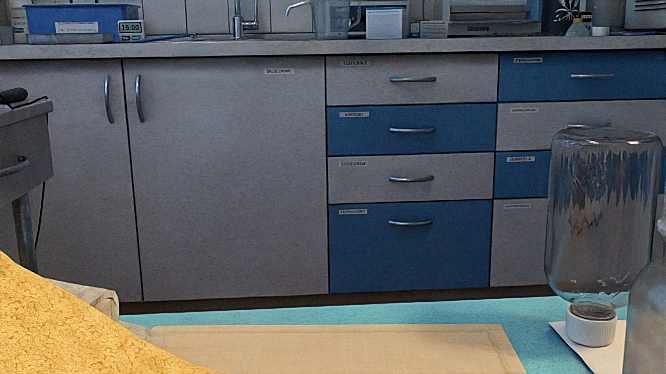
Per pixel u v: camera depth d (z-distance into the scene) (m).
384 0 2.024
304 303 2.024
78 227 1.854
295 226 1.901
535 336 0.423
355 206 1.900
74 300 0.304
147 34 2.286
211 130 1.818
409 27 2.051
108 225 1.859
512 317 0.452
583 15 1.981
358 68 1.807
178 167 1.835
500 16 2.188
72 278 1.888
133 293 1.913
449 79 1.833
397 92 1.831
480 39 1.784
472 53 1.821
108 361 0.290
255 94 1.803
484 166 1.901
